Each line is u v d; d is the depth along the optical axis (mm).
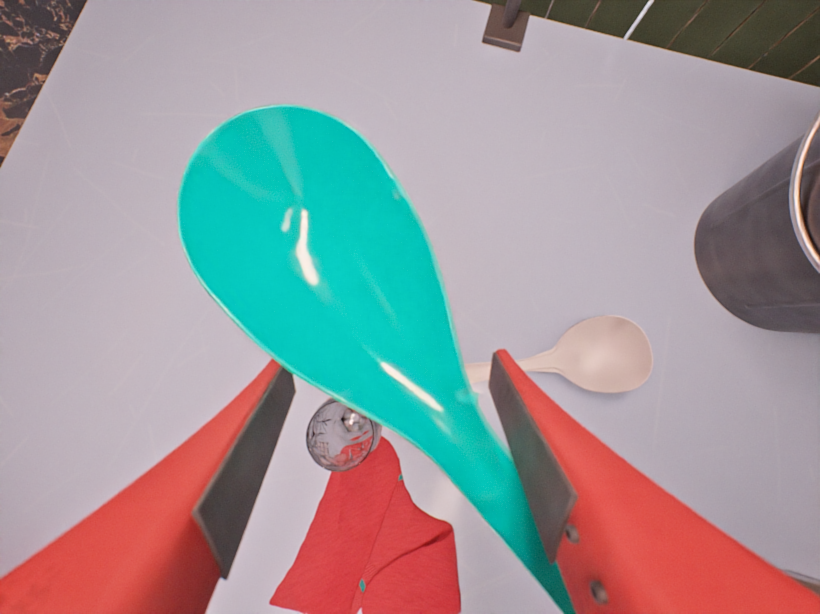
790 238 325
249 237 103
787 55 946
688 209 459
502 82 482
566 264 441
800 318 365
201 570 57
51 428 390
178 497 56
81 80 463
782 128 483
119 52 472
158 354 407
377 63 482
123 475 385
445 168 458
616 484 58
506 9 462
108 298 416
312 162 100
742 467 406
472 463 95
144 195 439
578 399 413
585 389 415
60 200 435
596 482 58
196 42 478
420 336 97
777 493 402
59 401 395
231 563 65
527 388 85
